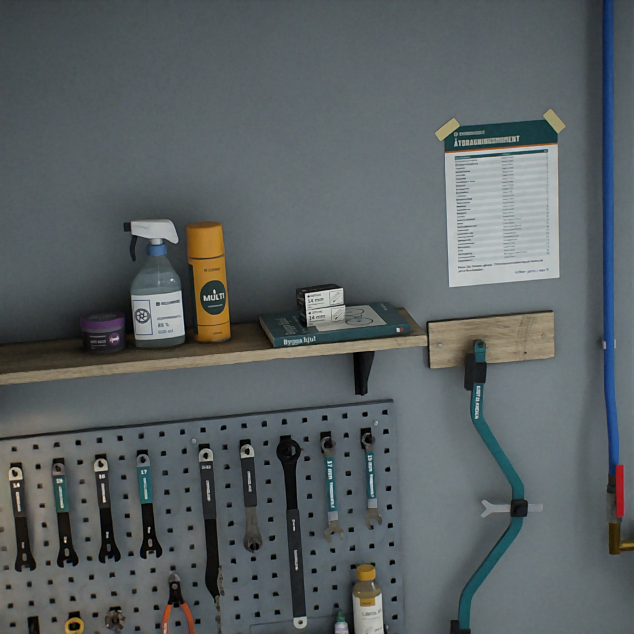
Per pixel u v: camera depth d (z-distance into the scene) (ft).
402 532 9.004
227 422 8.615
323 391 8.711
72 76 8.066
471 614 9.203
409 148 8.419
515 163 8.521
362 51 8.246
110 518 8.558
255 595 8.974
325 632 9.026
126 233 8.319
